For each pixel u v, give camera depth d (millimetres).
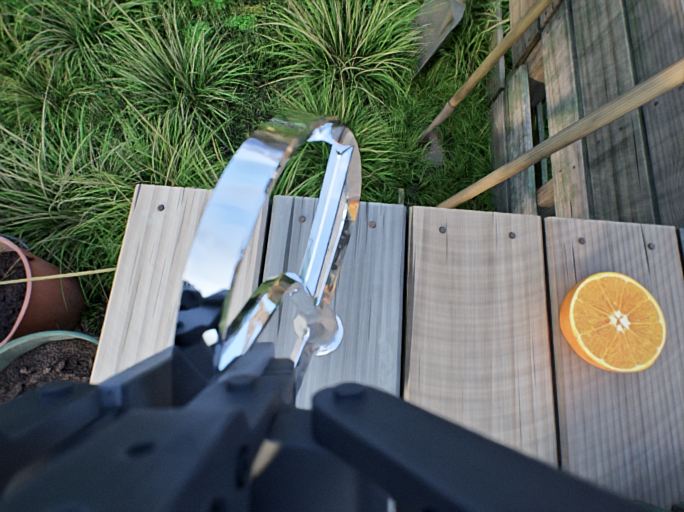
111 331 281
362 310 290
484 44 1287
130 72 1247
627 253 308
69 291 985
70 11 1263
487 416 273
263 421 51
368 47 1237
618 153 621
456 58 1253
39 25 1211
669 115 529
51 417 51
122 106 1215
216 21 1293
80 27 1221
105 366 274
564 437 272
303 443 52
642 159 570
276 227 306
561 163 782
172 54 1156
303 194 1165
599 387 280
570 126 552
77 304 1017
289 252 301
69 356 808
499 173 693
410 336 286
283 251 301
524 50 991
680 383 283
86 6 1217
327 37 1237
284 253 300
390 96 1230
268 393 58
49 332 757
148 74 1187
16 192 1051
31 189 1086
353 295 293
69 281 1004
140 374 74
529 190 909
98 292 1075
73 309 1000
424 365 281
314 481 50
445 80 1251
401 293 297
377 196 1161
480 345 286
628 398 279
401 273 300
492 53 821
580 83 759
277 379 81
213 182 1147
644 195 561
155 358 86
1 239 854
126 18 1306
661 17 556
